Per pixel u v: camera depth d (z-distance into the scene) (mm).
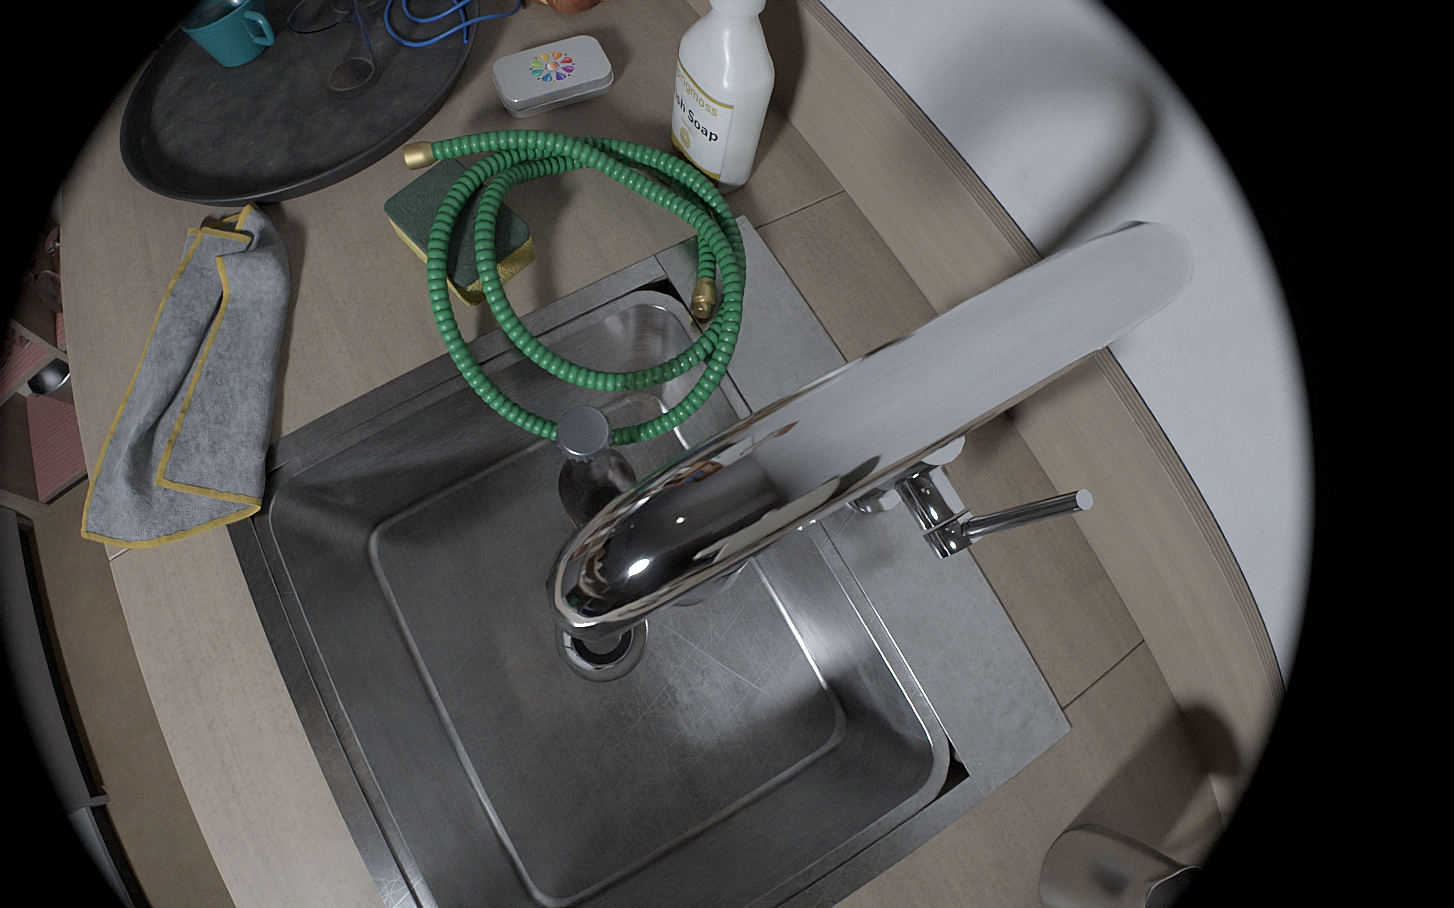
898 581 368
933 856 331
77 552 1241
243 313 394
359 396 387
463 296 391
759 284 415
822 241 427
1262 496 259
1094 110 253
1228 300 236
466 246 380
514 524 529
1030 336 96
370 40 461
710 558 92
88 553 1242
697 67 344
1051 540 380
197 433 372
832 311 414
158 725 1161
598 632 110
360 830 322
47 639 1177
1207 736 335
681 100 379
